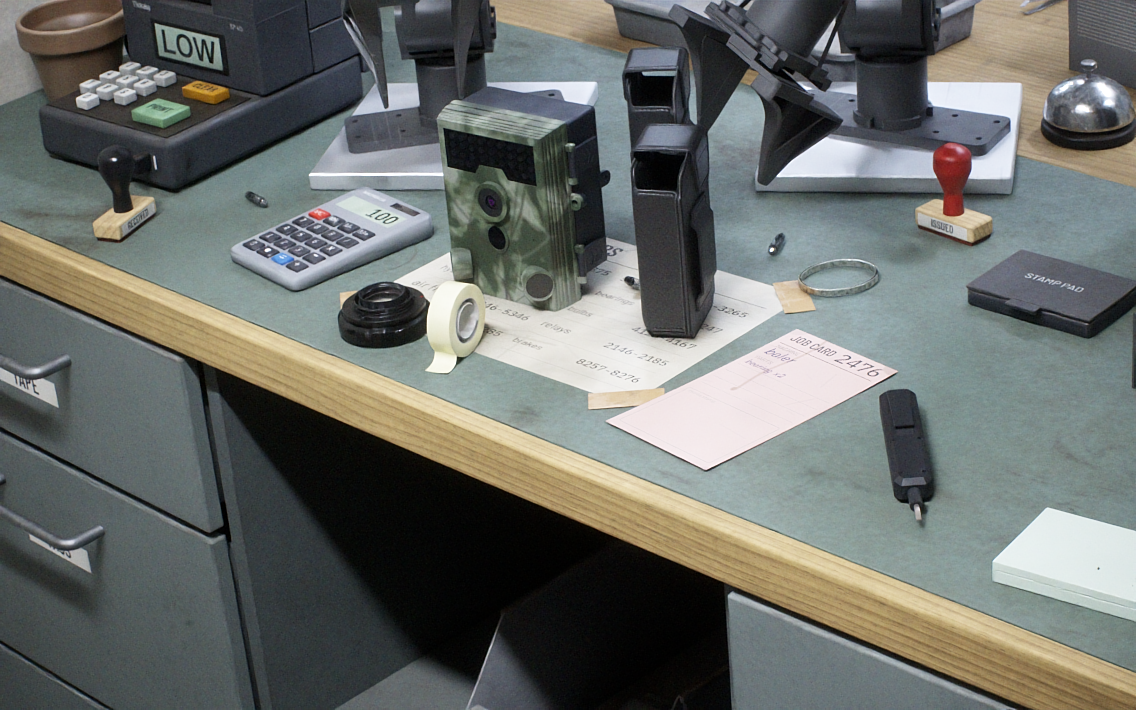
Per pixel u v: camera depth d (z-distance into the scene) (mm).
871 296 1989
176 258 2166
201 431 2143
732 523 1704
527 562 2458
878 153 2197
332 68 2404
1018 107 2267
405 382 1927
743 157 2255
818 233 2101
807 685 1698
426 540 2348
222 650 2241
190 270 2142
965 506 1697
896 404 1782
